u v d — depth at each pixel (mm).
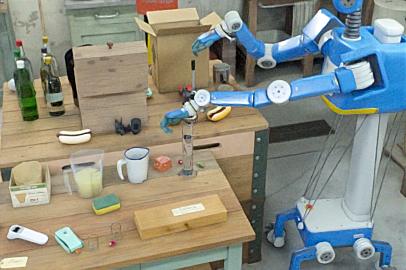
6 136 2482
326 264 3019
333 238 2779
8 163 2306
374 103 2356
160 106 2737
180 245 1972
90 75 2250
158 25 2860
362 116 2565
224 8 4424
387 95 2343
